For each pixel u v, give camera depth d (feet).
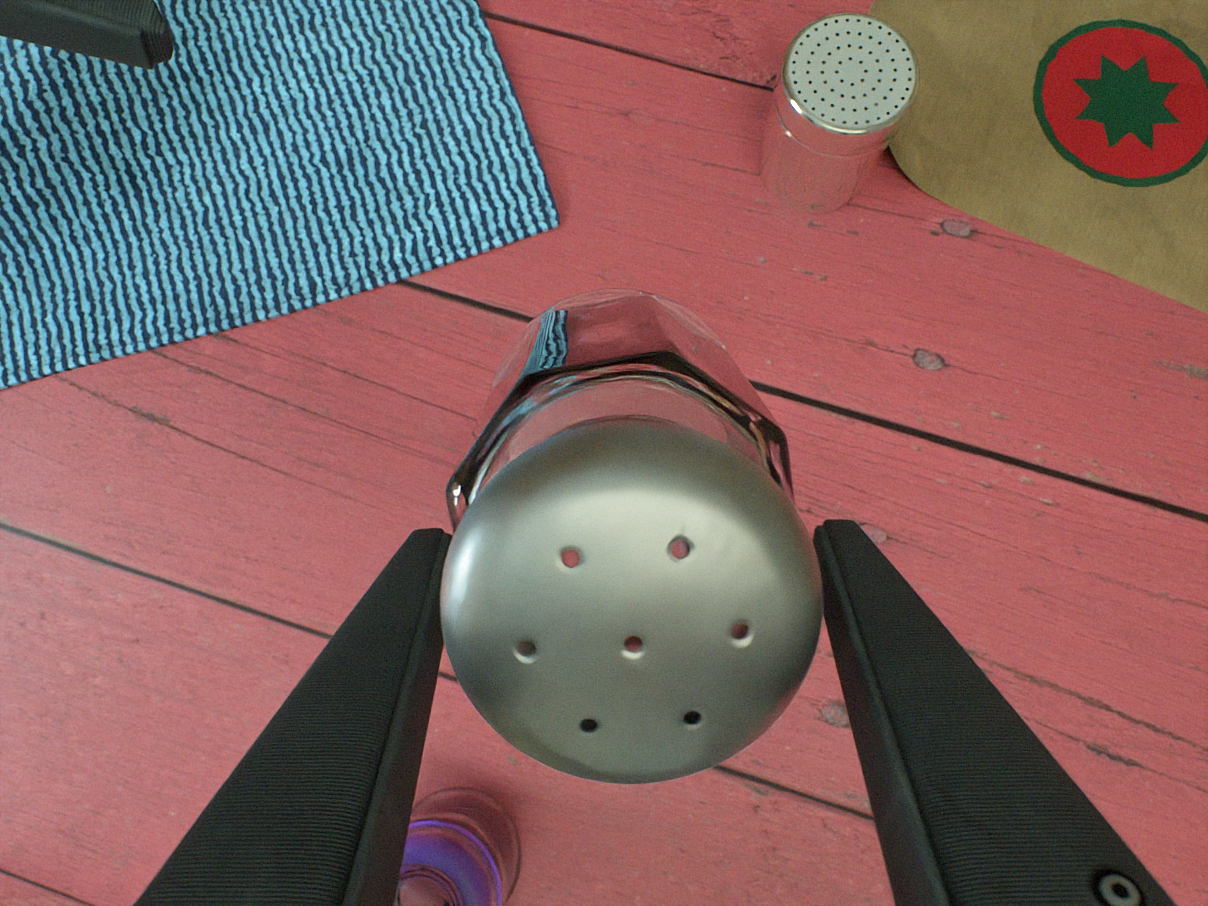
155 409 1.655
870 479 1.584
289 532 1.600
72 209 1.689
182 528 1.608
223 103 1.765
